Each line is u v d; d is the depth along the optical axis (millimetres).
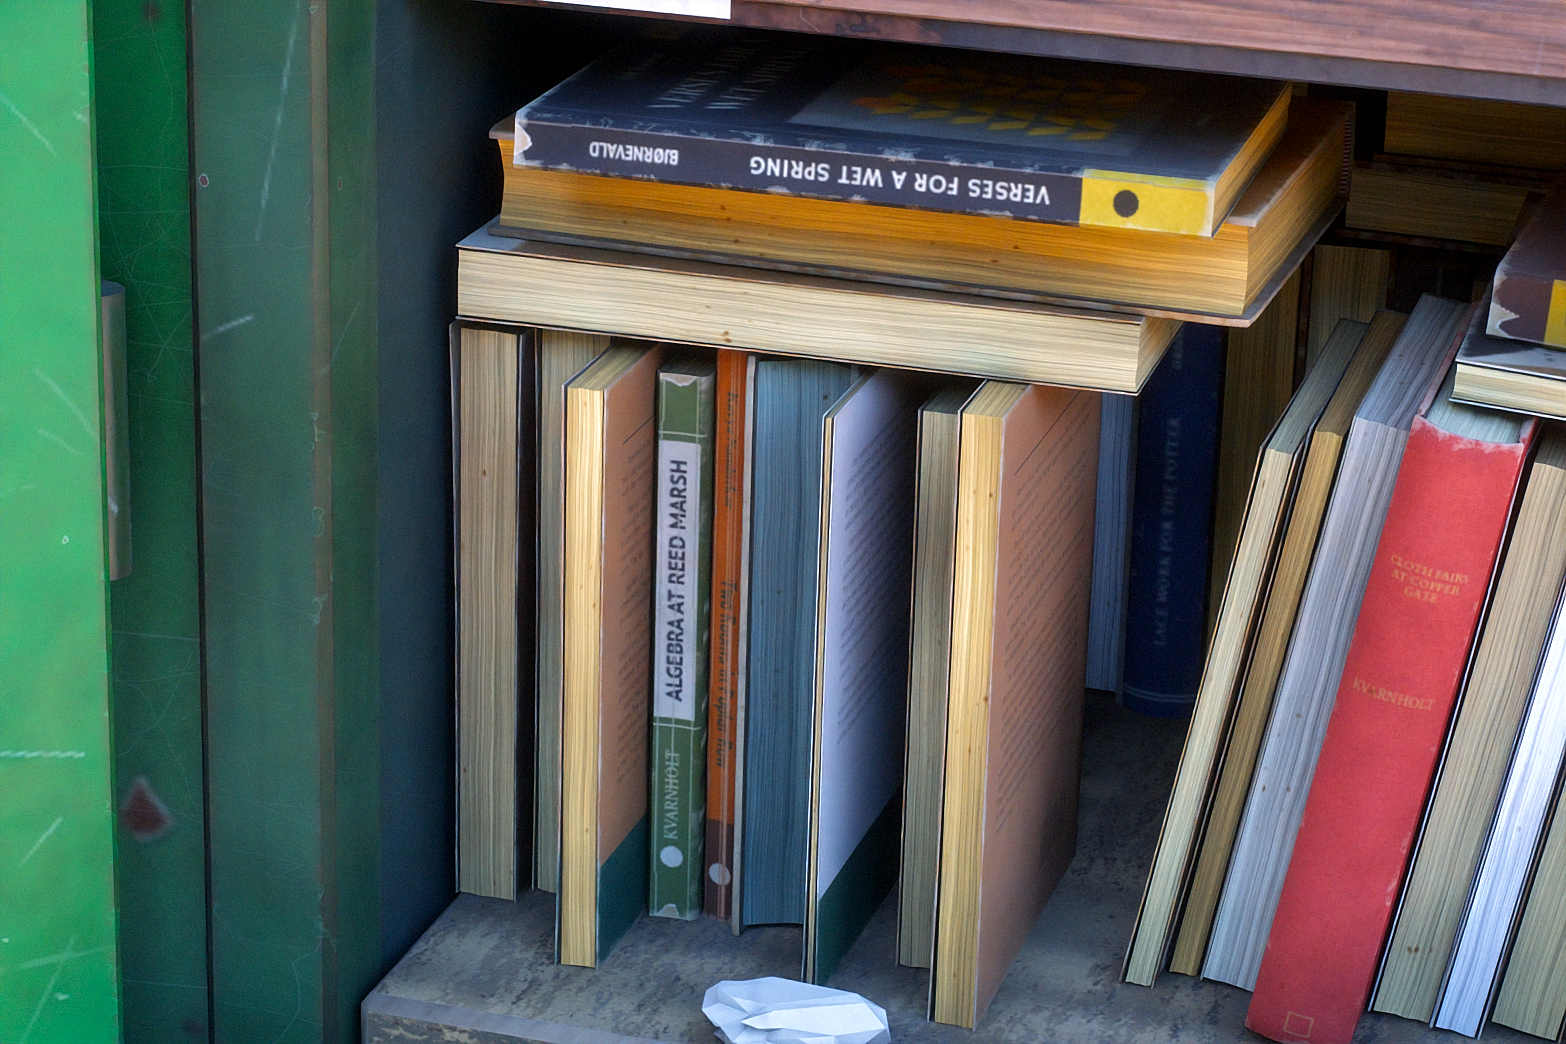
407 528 1164
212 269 1084
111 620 1134
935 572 1145
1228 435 1344
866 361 1129
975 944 1142
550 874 1227
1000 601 1112
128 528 1083
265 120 1065
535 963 1184
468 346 1167
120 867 1160
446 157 1156
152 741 1143
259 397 1092
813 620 1174
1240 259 1097
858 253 1130
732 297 1132
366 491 1124
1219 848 1170
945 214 1119
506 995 1164
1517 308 1098
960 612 1111
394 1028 1160
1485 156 1290
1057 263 1113
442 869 1230
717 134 1090
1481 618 1115
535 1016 1152
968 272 1121
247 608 1115
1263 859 1163
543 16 1220
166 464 1112
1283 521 1138
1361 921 1123
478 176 1184
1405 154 1298
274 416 1093
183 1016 1170
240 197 1075
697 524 1170
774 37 1199
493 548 1186
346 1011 1161
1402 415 1121
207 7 1059
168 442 1110
